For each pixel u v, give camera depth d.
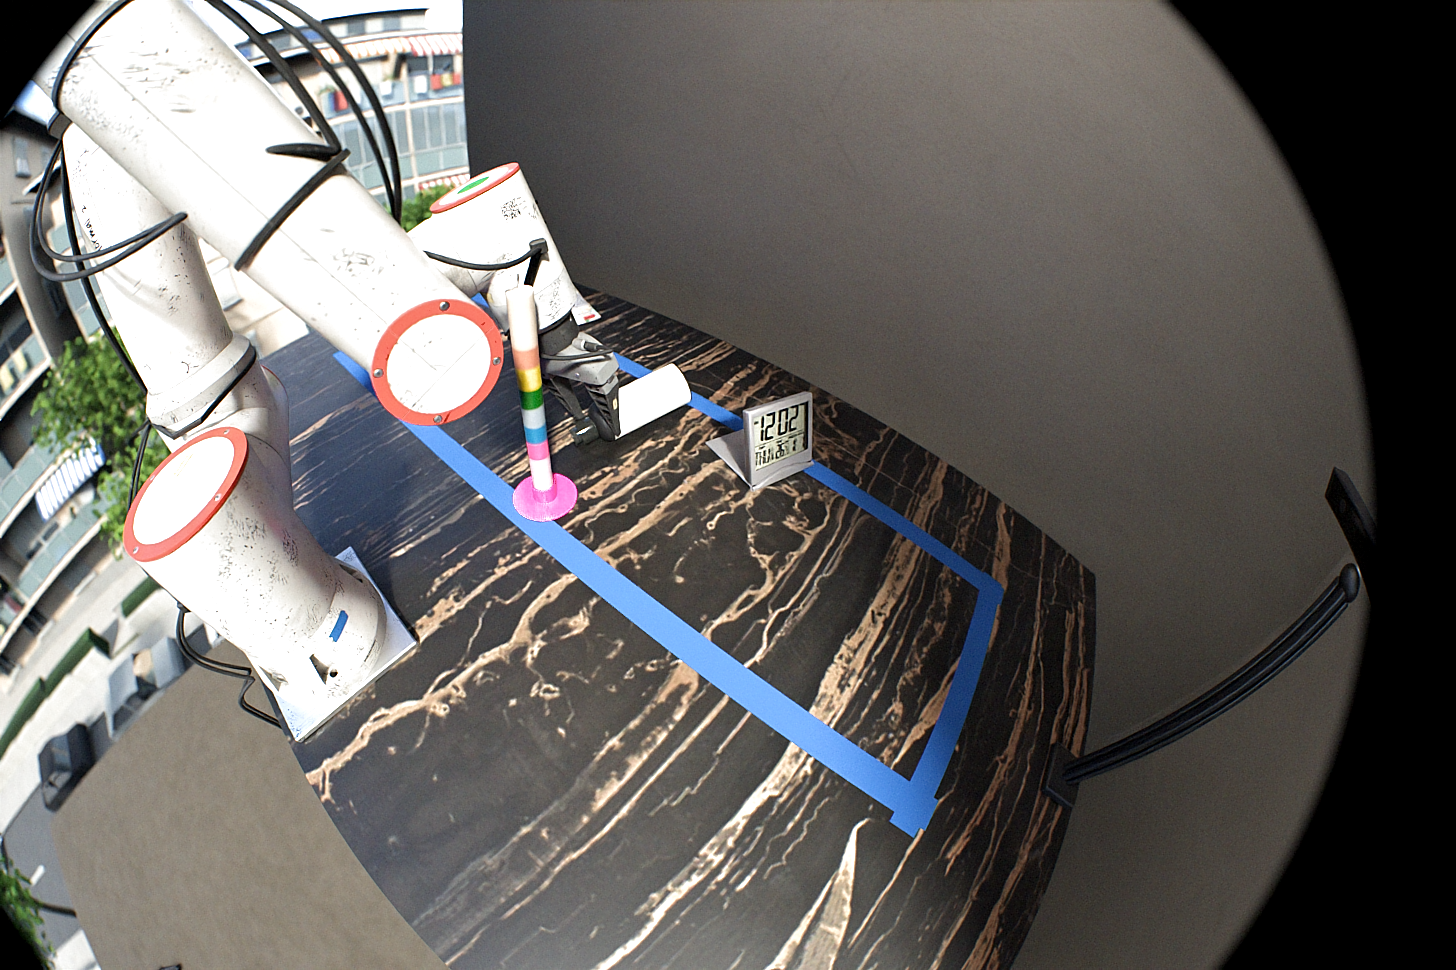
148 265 0.138
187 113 0.057
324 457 0.513
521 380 0.355
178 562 0.161
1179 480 0.316
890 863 0.247
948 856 0.242
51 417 3.287
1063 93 0.179
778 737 0.326
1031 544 0.476
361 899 0.619
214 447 0.206
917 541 0.469
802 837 0.270
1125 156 0.169
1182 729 0.133
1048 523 0.548
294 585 0.249
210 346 0.217
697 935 0.221
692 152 0.618
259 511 0.212
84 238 0.086
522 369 0.345
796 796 0.292
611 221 0.834
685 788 0.298
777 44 0.390
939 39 0.245
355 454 0.518
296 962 0.450
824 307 0.660
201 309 0.198
